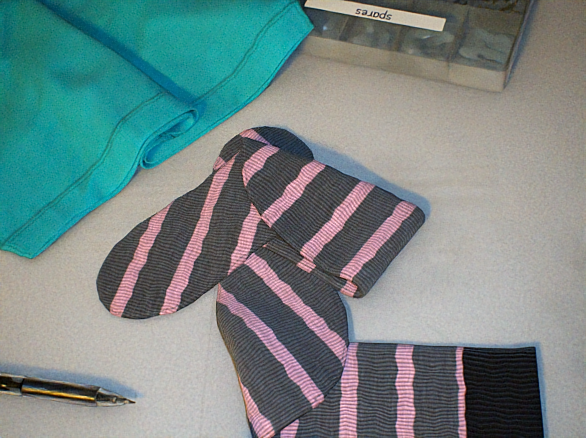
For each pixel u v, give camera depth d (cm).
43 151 52.9
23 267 48.7
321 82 54.5
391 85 53.8
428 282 45.8
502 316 44.4
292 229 46.3
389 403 41.8
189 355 44.7
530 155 49.9
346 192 47.5
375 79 54.2
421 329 44.4
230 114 53.4
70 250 49.0
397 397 41.9
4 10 58.5
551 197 48.1
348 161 50.8
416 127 51.8
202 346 44.9
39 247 48.6
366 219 46.8
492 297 45.0
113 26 58.6
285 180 47.7
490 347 43.5
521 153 50.0
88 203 50.0
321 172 47.9
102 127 51.9
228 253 46.9
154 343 45.3
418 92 53.3
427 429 41.0
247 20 54.4
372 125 52.2
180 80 55.2
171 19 56.8
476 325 44.2
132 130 50.8
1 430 43.4
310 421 41.7
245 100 53.7
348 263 45.0
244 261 46.6
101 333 45.9
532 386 41.4
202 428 42.4
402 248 46.2
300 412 40.3
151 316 45.8
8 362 45.4
